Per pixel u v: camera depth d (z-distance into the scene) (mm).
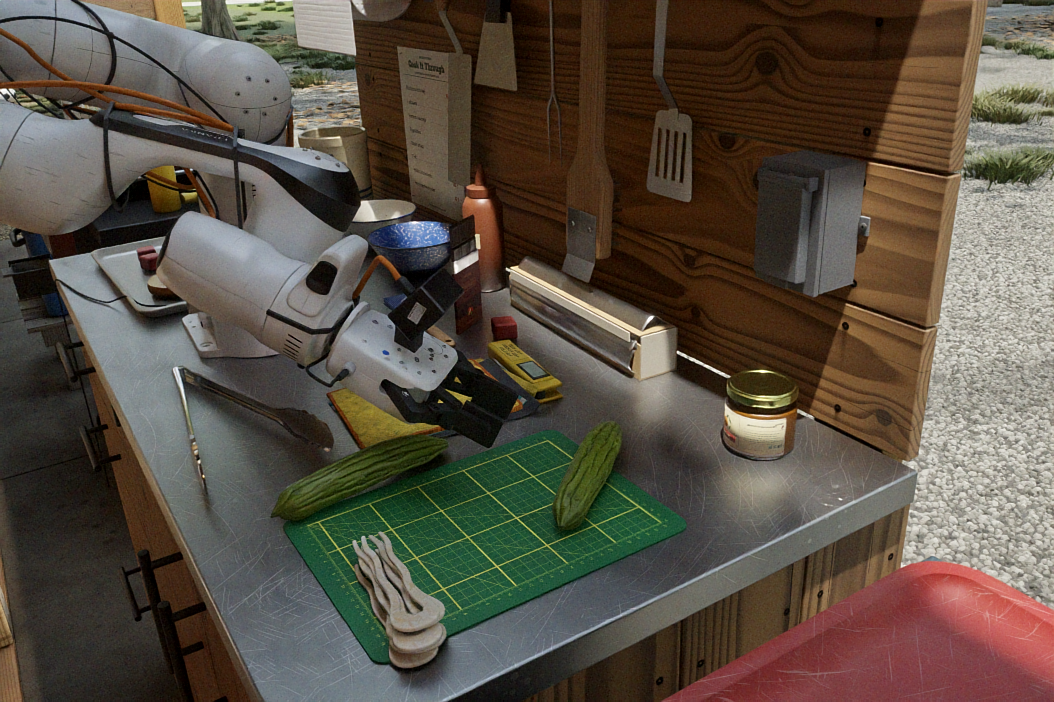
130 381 1123
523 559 756
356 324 838
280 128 1066
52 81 822
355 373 818
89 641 2016
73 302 1400
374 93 1733
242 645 679
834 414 934
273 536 806
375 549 751
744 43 914
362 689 632
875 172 819
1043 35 12446
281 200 885
